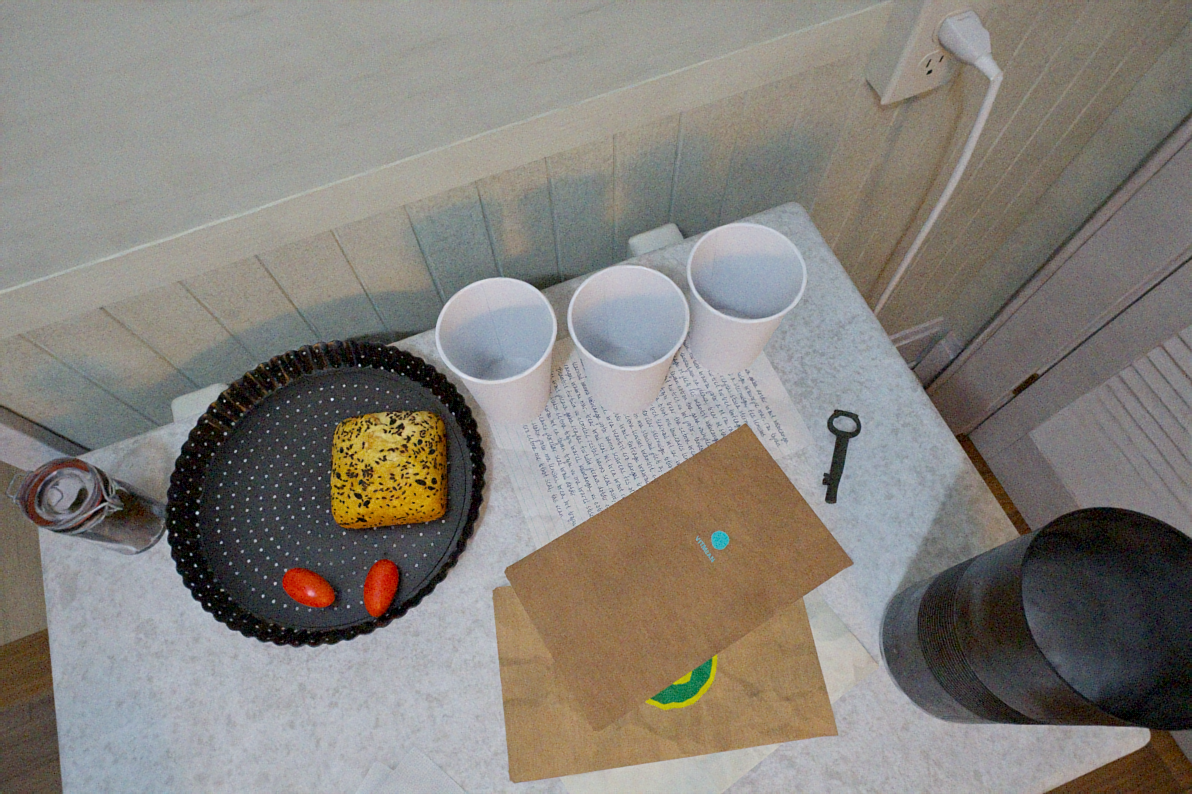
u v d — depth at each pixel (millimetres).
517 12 487
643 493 580
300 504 588
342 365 636
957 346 1377
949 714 480
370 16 451
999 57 736
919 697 494
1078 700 337
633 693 520
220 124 476
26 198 470
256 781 510
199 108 461
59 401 650
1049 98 843
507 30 496
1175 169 867
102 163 469
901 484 578
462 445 604
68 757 521
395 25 462
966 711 453
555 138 599
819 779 498
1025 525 1403
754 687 519
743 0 551
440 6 463
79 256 525
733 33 576
